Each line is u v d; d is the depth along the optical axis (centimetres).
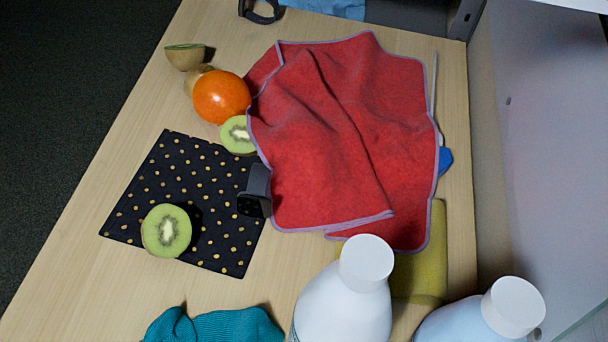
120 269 55.9
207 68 72.5
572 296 37.9
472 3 88.6
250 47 81.6
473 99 82.9
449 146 73.3
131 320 52.7
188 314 53.7
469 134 75.3
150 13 227.8
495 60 69.0
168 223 55.7
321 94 71.4
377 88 78.3
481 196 69.6
